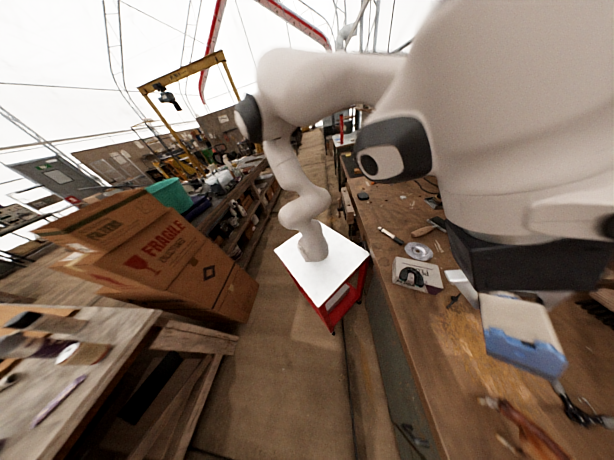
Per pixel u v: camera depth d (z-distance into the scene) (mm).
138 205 641
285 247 869
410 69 99
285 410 889
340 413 835
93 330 667
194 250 904
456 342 369
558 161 79
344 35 3370
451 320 403
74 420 453
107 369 527
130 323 651
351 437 769
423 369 348
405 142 119
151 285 674
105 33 4899
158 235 724
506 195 97
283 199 3080
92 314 742
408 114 113
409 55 98
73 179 4738
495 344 194
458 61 76
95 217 525
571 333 339
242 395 981
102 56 5199
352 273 660
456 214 135
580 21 53
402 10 1701
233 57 8648
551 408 276
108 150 5363
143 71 6561
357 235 1629
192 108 9167
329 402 874
